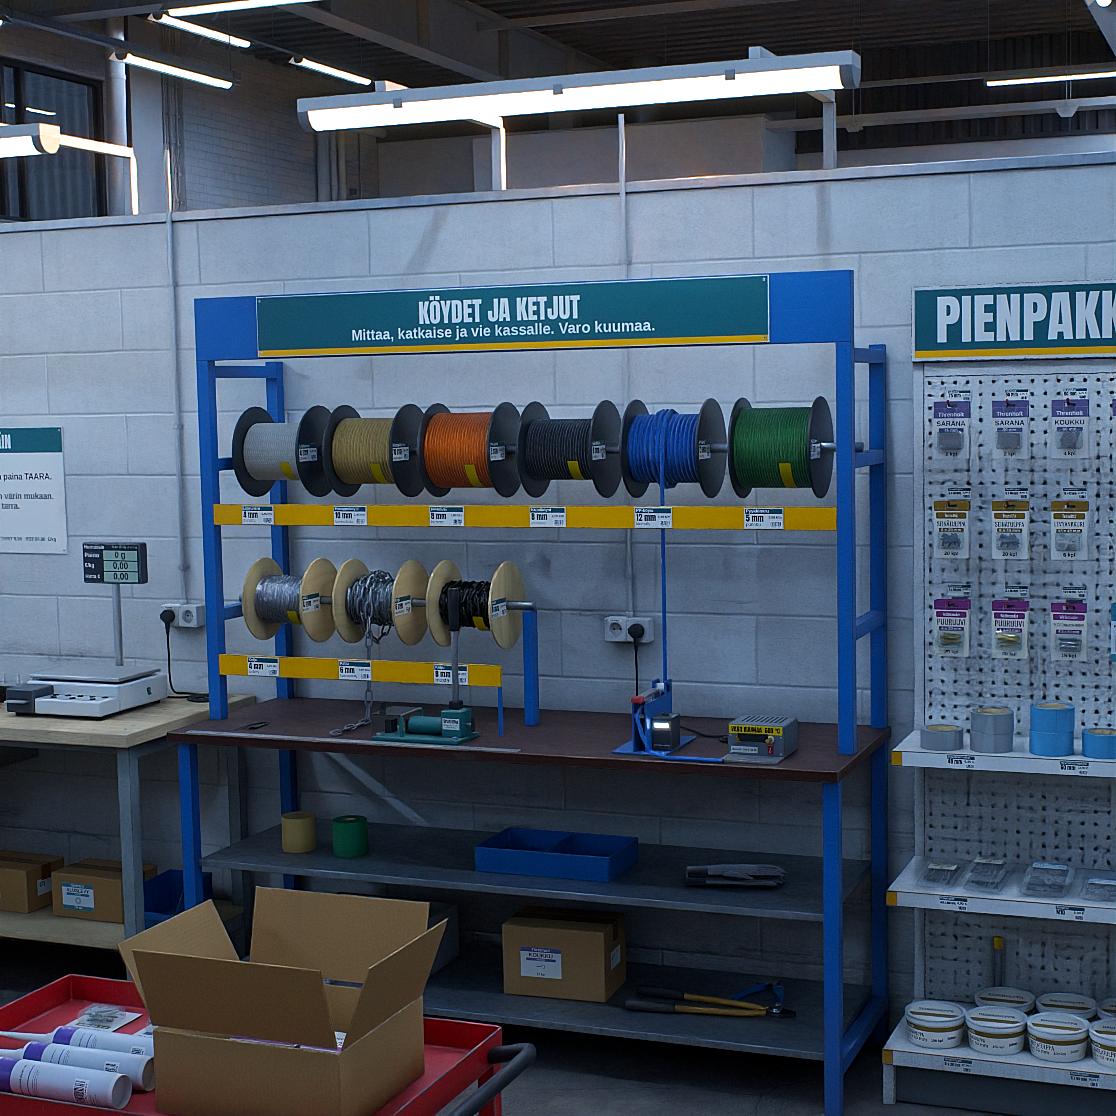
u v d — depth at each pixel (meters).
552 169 21.185
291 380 5.696
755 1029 4.830
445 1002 5.096
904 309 4.974
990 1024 4.637
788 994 5.103
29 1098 2.552
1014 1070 4.567
